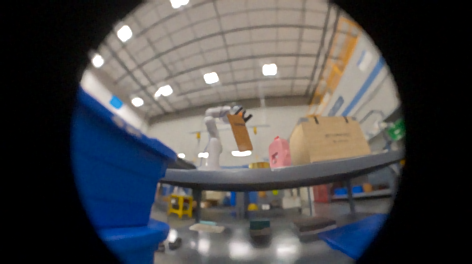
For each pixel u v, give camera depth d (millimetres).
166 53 6080
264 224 773
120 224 127
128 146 170
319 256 312
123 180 155
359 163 305
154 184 231
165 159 276
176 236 595
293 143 1079
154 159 236
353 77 2136
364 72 1709
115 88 7872
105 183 119
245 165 5379
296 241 531
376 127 1688
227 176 388
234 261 377
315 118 849
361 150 653
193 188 1154
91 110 91
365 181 2020
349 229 435
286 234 684
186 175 415
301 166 356
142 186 196
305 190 4819
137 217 168
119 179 147
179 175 420
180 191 2150
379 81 1359
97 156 109
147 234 146
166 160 286
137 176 188
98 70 5617
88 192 87
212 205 3169
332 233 471
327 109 3823
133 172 178
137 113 11120
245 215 2616
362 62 1660
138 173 189
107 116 114
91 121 99
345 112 2803
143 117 12082
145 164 209
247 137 643
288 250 438
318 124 822
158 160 249
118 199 136
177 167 582
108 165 129
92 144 102
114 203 128
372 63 1386
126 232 117
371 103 1740
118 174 146
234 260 386
